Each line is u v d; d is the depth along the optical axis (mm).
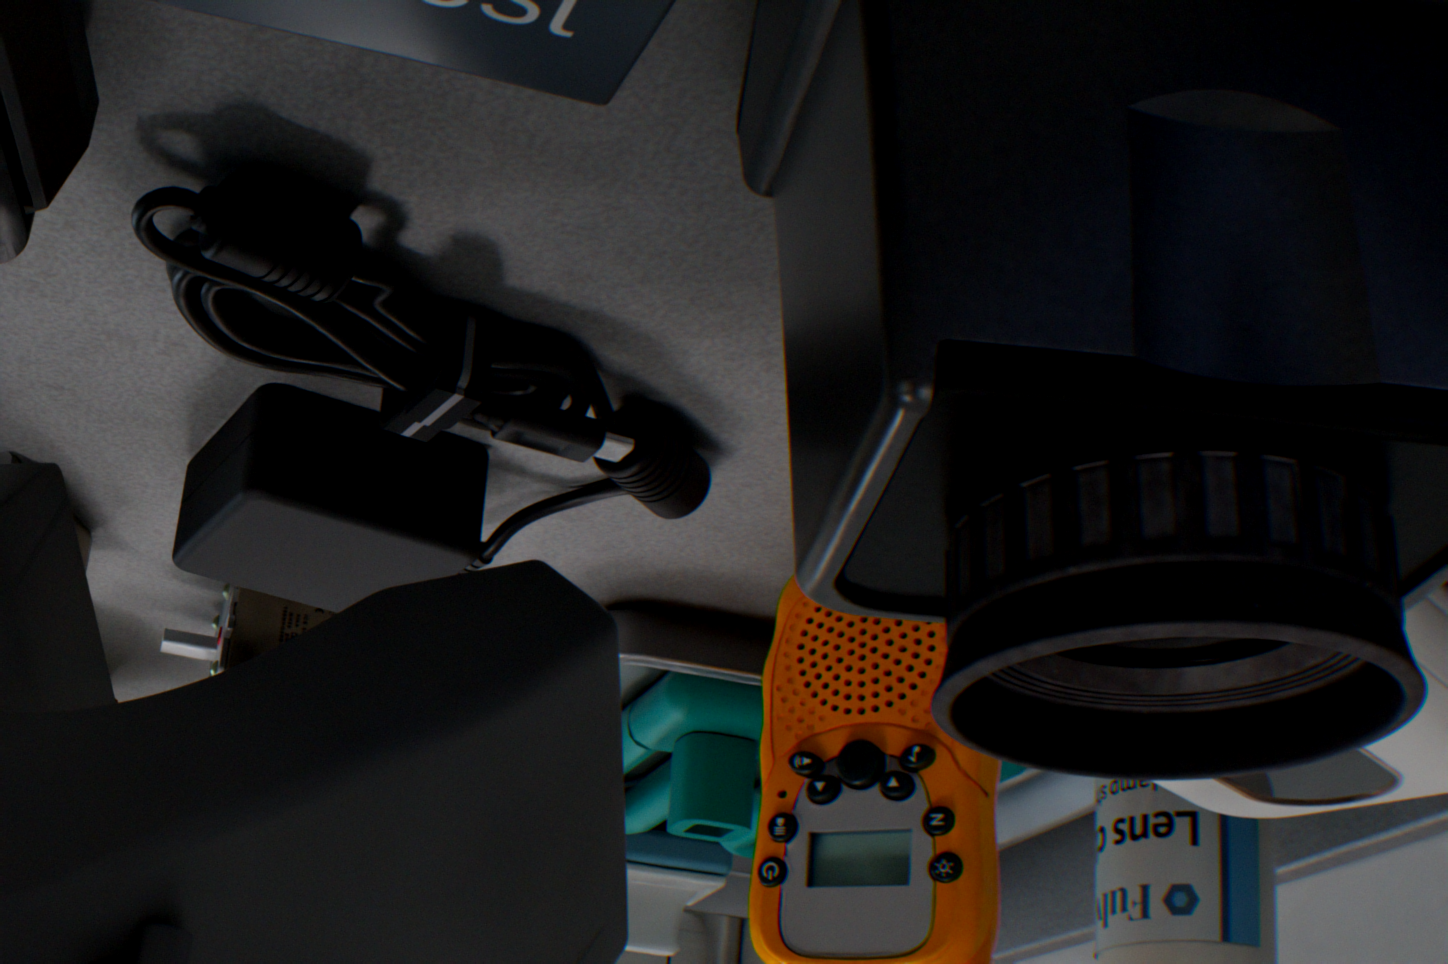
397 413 334
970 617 176
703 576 417
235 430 378
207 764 190
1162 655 189
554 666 207
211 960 189
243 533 378
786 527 383
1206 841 348
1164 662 187
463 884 204
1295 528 152
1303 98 162
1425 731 254
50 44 237
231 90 277
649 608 441
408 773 191
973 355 166
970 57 173
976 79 172
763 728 382
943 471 178
